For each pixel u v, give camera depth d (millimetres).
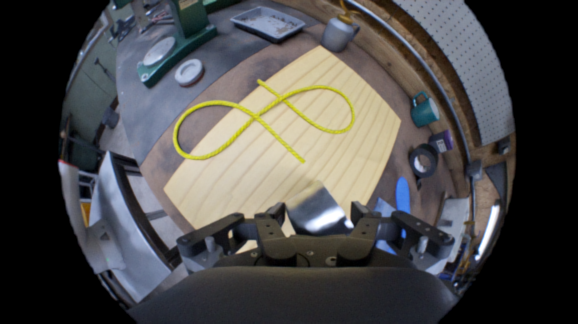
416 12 133
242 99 269
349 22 250
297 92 279
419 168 285
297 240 62
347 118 295
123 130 915
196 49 283
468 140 223
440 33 118
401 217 63
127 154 885
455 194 361
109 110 694
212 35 288
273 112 269
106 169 134
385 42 303
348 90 317
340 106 300
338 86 314
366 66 365
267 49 312
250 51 303
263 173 241
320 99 294
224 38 304
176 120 235
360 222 63
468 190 275
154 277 109
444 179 346
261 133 256
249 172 237
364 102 318
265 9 330
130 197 168
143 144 208
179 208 198
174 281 677
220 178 226
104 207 106
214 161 231
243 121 256
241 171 235
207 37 280
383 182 280
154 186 197
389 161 296
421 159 326
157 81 242
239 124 253
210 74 271
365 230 53
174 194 202
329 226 100
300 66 309
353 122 286
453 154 315
